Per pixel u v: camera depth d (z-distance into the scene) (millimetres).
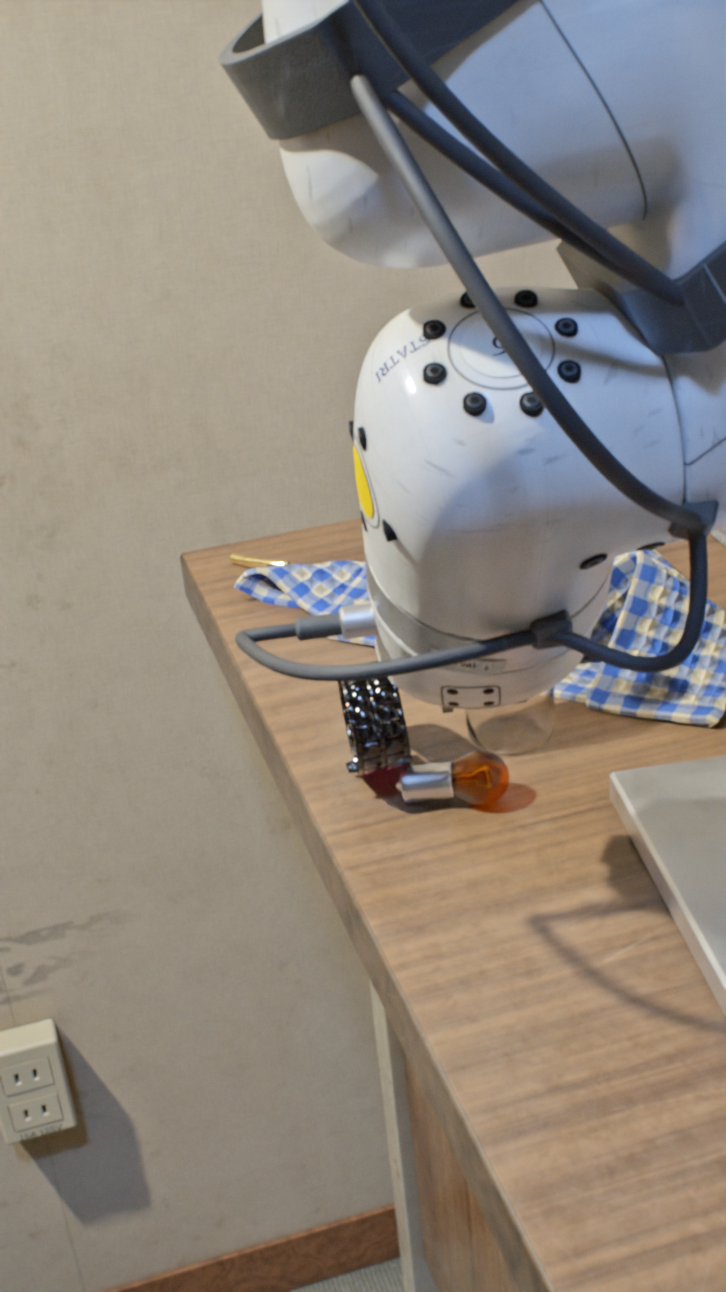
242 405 928
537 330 382
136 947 1080
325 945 1129
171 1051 1130
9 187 834
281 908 1102
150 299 883
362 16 322
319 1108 1198
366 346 934
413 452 379
